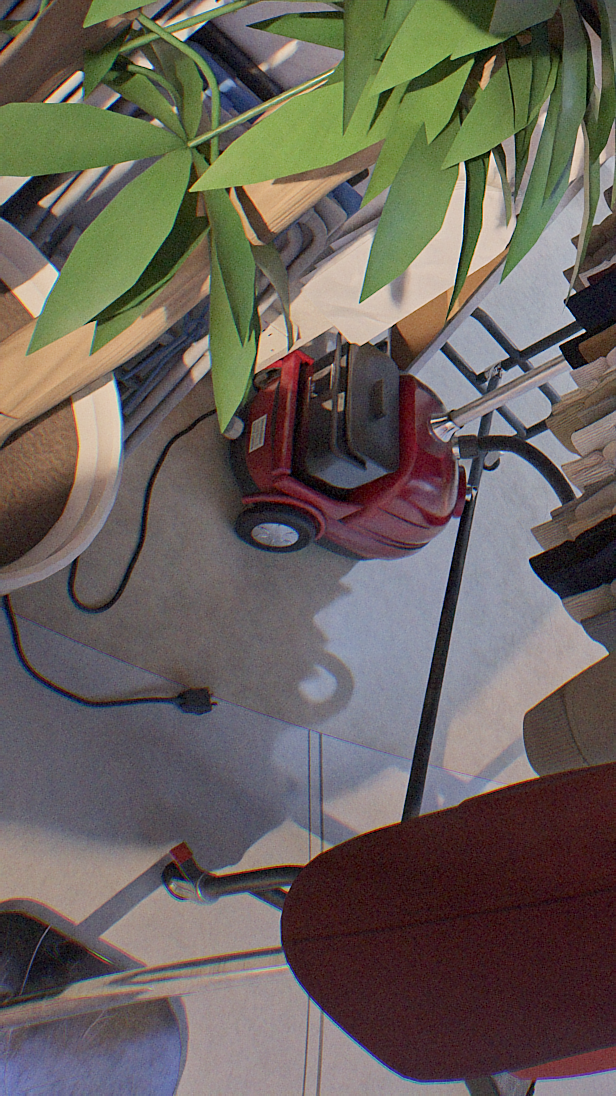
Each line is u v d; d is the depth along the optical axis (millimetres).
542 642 1868
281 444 1334
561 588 907
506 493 2110
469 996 343
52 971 699
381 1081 898
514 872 357
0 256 853
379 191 509
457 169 532
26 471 760
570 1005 329
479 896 352
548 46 556
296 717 1205
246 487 1357
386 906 372
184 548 1230
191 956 823
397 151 512
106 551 1104
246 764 1073
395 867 394
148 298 548
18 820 770
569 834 366
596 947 325
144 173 516
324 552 1487
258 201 618
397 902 370
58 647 947
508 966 335
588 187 602
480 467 1690
